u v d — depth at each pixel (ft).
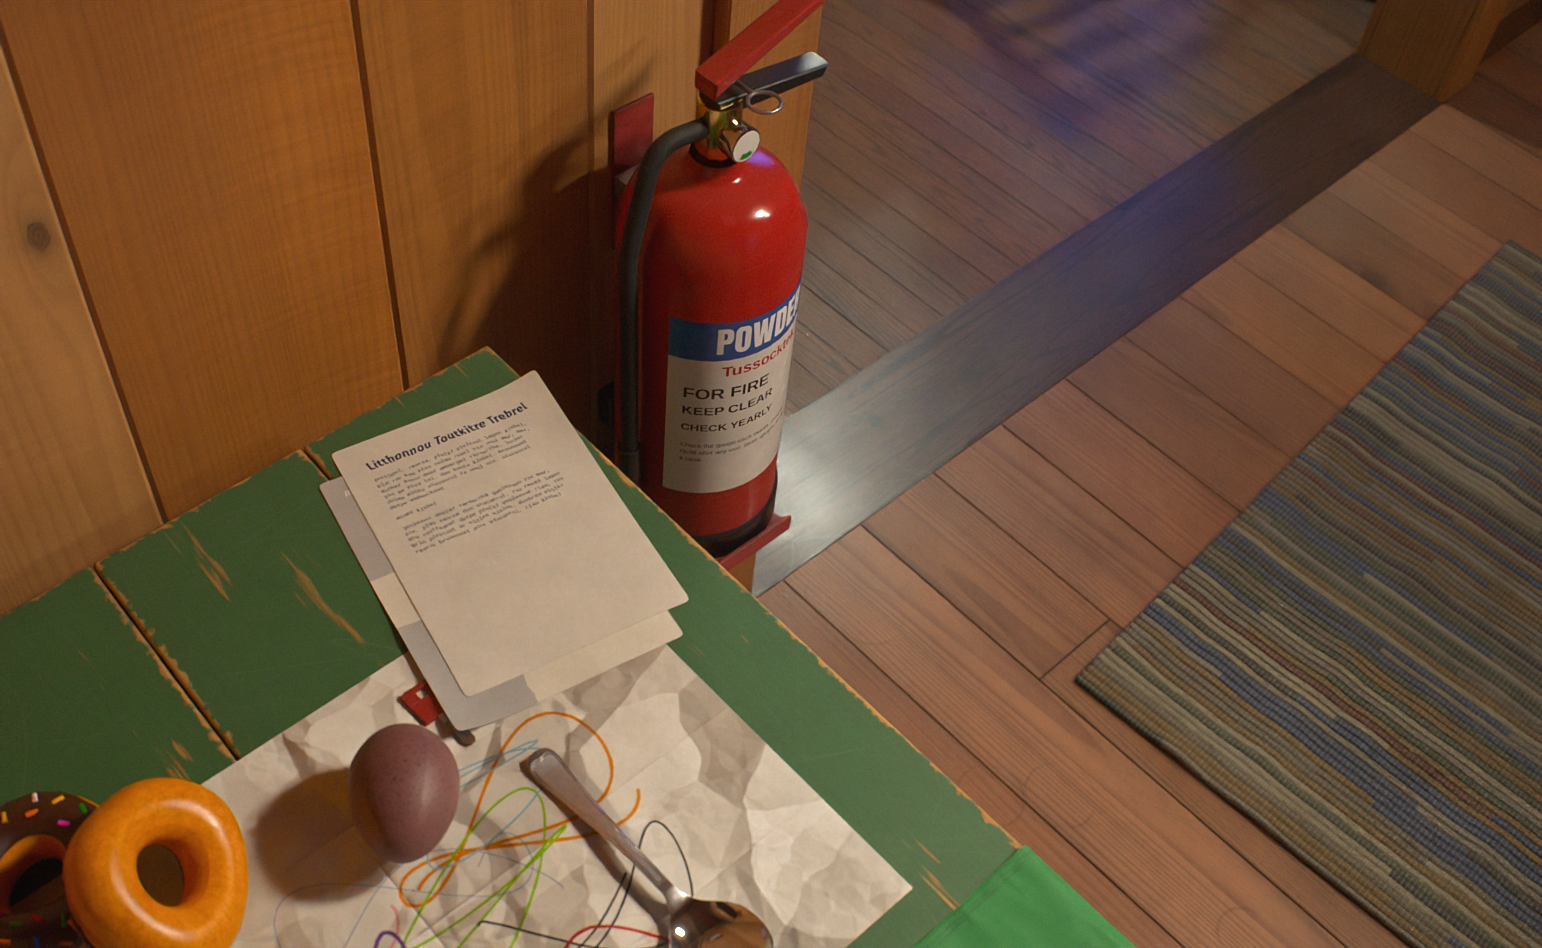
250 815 2.696
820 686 2.964
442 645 2.951
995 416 6.862
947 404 6.888
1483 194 8.214
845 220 7.655
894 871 2.720
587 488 3.234
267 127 3.093
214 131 3.006
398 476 3.217
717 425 4.064
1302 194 8.072
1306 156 8.294
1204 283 7.552
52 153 2.774
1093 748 5.792
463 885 2.644
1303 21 9.187
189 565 3.035
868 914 2.664
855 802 2.807
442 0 3.210
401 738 2.611
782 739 2.882
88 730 2.780
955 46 8.711
